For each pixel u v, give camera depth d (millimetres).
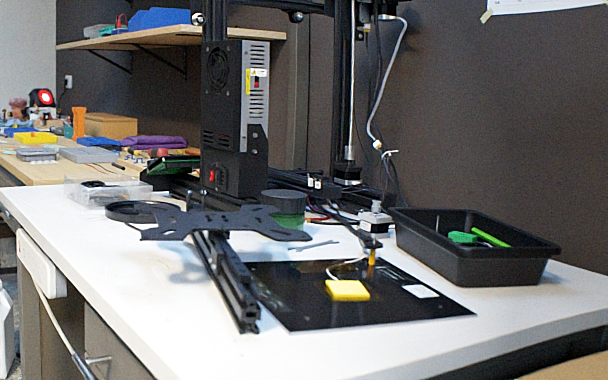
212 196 1103
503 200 952
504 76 920
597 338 688
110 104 2940
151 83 2456
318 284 721
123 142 2122
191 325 615
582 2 773
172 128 2305
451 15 1016
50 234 964
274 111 1659
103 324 805
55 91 3900
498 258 678
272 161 1692
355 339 569
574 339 674
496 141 955
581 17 777
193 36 1640
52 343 1560
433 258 766
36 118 3178
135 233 971
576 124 800
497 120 948
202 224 754
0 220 3923
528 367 703
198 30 1489
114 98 2881
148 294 704
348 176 1159
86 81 3273
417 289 693
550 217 857
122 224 1029
